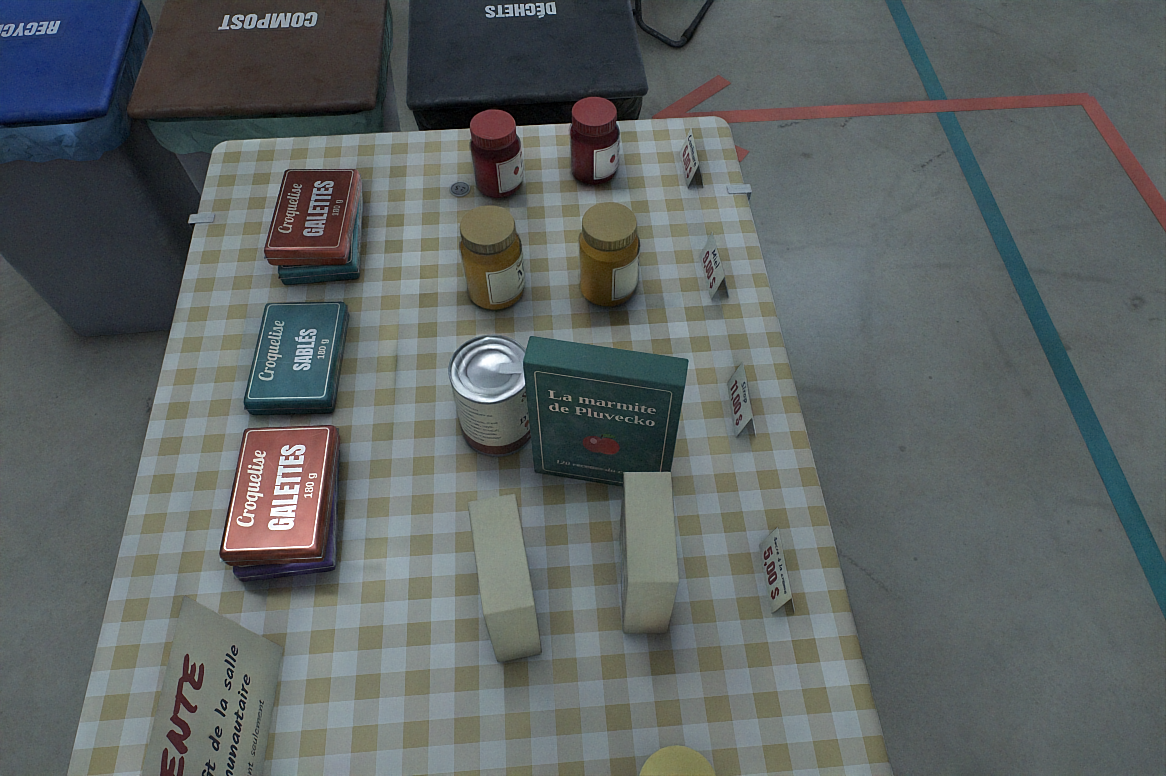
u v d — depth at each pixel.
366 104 1.478
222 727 0.764
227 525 0.878
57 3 1.620
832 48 2.608
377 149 1.271
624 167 1.253
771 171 2.315
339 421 1.016
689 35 2.612
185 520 0.945
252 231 1.181
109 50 1.543
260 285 1.128
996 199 2.262
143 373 1.949
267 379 1.011
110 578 1.684
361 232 1.170
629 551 0.778
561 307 1.111
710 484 0.972
